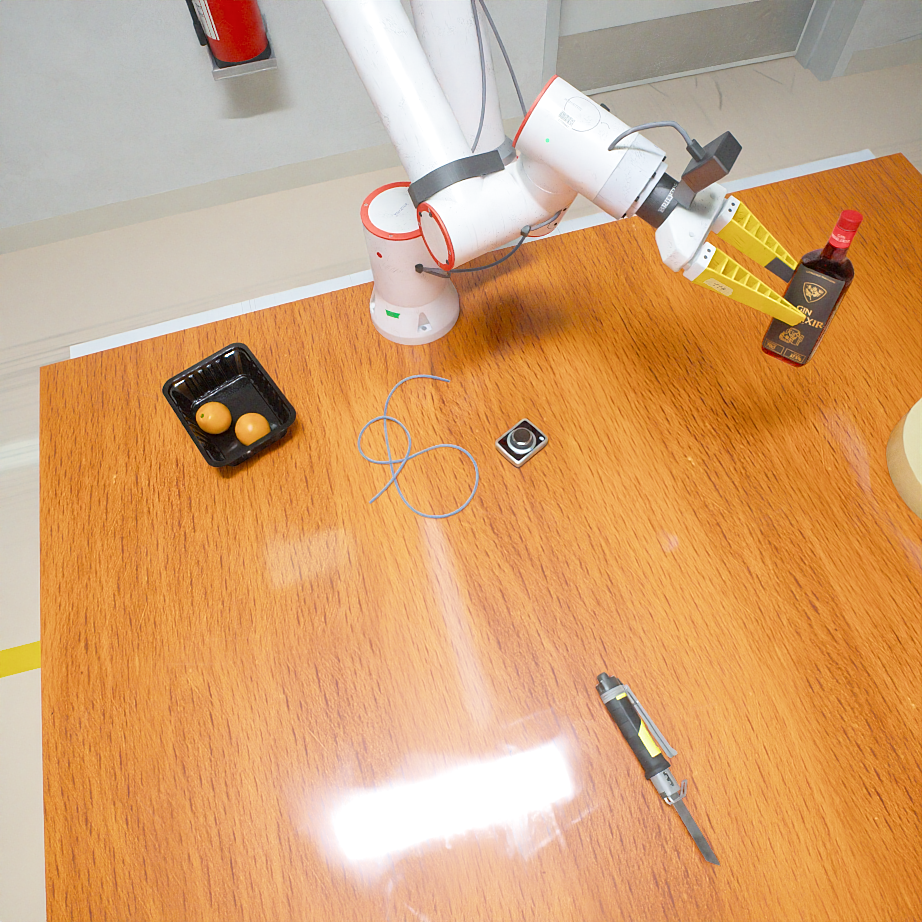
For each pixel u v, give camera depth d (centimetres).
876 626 87.1
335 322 114.7
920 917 72.1
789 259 72.7
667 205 69.2
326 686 86.7
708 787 79.3
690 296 114.0
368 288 118.0
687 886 74.7
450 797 80.1
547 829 78.0
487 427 103.7
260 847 78.4
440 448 102.4
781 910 73.1
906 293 112.4
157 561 95.8
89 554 96.8
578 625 89.0
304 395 108.0
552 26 218.3
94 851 78.8
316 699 86.0
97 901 76.4
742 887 74.4
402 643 88.9
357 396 107.5
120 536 97.9
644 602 90.0
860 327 109.5
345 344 112.4
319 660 88.3
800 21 257.9
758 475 97.9
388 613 90.9
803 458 98.9
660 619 88.9
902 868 74.4
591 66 253.2
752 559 92.1
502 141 96.2
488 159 75.9
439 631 89.4
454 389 107.3
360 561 94.5
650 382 106.3
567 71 252.6
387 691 86.1
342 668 87.7
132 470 103.0
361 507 98.4
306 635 90.0
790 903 73.4
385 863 77.1
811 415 102.2
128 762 83.4
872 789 78.3
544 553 93.9
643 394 105.3
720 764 80.4
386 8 71.5
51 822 80.5
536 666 86.8
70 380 111.6
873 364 106.1
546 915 74.0
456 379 108.1
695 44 255.8
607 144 67.0
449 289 109.4
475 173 74.8
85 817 80.6
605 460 100.2
